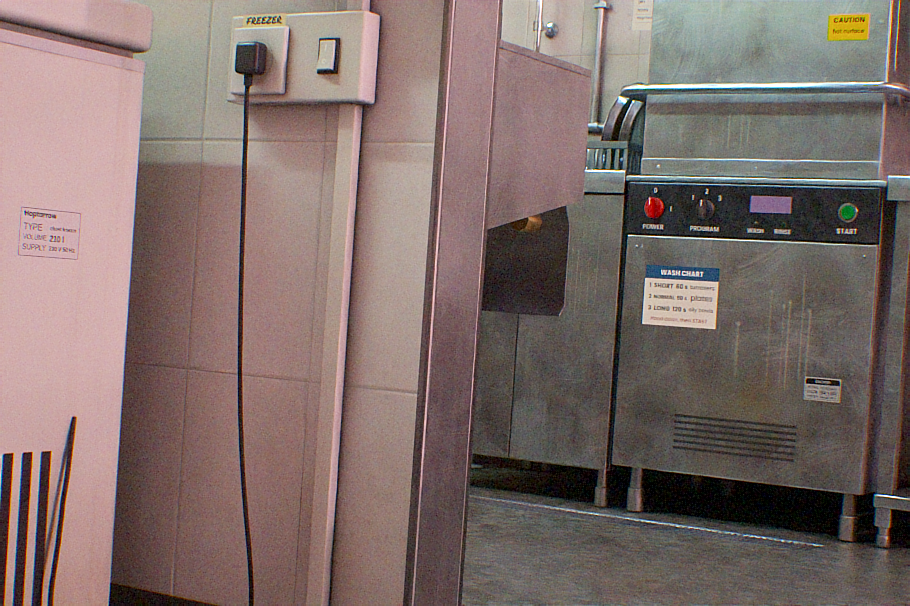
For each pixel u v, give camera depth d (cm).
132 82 203.6
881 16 385.6
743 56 404.0
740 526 404.9
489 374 438.0
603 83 505.2
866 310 382.9
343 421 200.5
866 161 386.4
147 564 216.9
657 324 411.5
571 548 349.0
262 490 206.9
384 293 197.8
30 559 194.0
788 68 397.6
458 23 195.6
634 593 298.5
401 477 195.7
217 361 211.5
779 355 394.1
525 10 520.8
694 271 406.5
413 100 196.4
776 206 394.9
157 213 217.8
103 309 201.8
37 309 192.5
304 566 203.0
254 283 208.6
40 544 195.1
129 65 202.8
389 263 197.6
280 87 201.5
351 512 199.4
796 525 414.2
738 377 399.5
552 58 226.2
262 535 206.7
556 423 426.7
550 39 515.6
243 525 208.4
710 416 403.1
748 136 402.7
